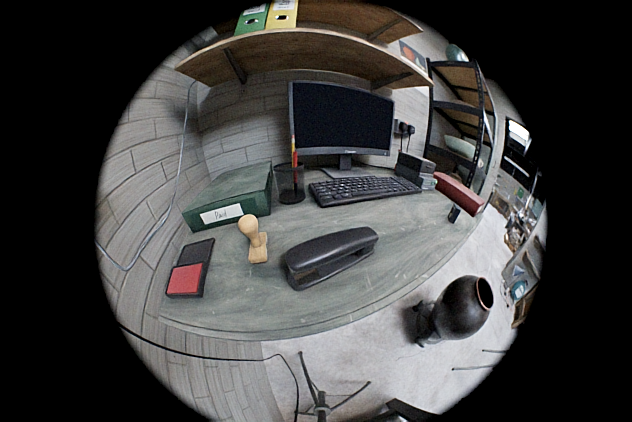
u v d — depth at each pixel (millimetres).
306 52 157
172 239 212
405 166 491
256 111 371
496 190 1854
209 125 321
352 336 581
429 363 273
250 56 116
